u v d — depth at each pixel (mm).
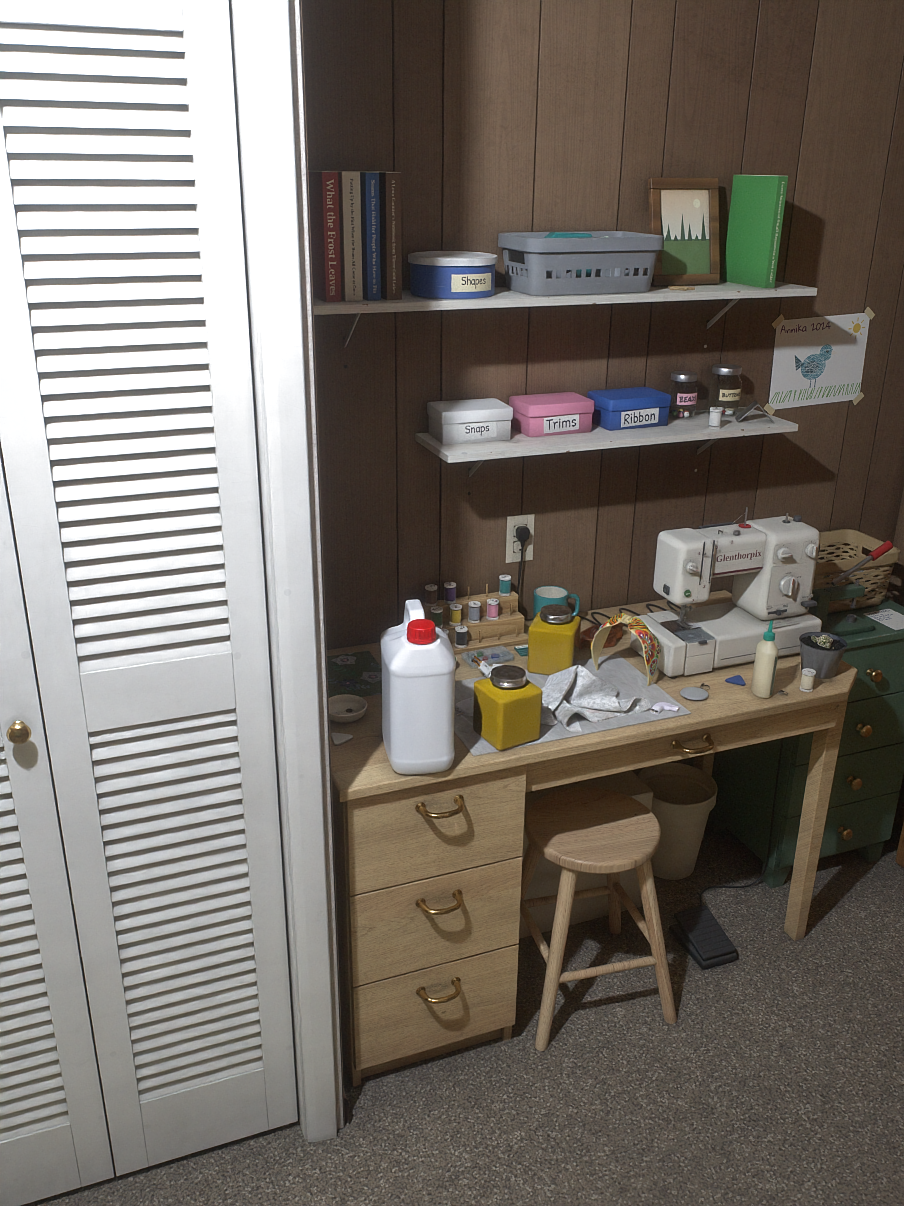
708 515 2669
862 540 2803
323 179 1884
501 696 1961
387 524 2351
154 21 1313
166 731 1690
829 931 2649
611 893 2542
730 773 2902
